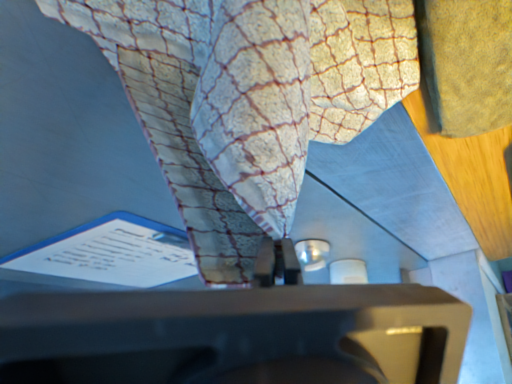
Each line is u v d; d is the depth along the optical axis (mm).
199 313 57
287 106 145
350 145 328
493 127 291
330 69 212
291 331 64
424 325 78
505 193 488
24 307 52
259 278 81
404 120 304
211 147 136
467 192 467
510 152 383
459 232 622
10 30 188
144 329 53
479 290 728
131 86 182
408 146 343
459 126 284
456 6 180
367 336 88
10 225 384
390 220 522
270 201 142
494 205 525
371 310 70
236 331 60
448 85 236
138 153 299
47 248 446
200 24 185
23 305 52
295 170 154
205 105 140
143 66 202
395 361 97
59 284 595
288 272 91
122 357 65
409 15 196
